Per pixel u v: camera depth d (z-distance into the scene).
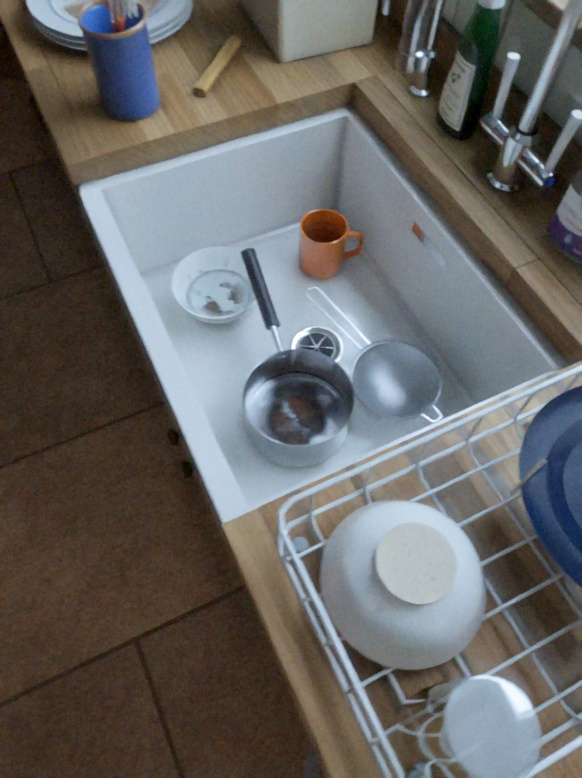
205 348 0.998
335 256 1.028
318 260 1.030
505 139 0.798
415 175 0.902
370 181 0.996
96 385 1.725
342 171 1.075
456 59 0.829
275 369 0.930
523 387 0.685
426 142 0.893
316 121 0.978
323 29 0.959
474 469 0.610
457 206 0.836
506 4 0.825
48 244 1.989
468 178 0.856
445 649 0.504
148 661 1.368
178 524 1.527
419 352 0.944
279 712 1.321
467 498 0.618
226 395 0.954
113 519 1.530
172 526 1.524
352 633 0.516
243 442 0.914
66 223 2.037
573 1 0.641
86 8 0.824
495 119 0.823
